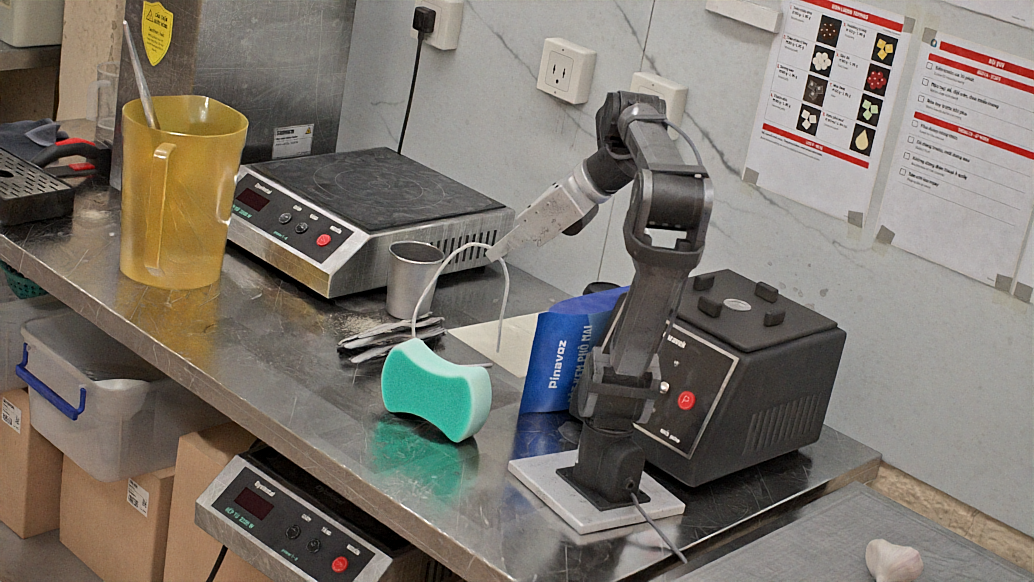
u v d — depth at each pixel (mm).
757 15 2318
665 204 1799
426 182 2700
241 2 2545
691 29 2419
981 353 2181
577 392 2183
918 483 2284
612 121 2047
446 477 2004
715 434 2050
